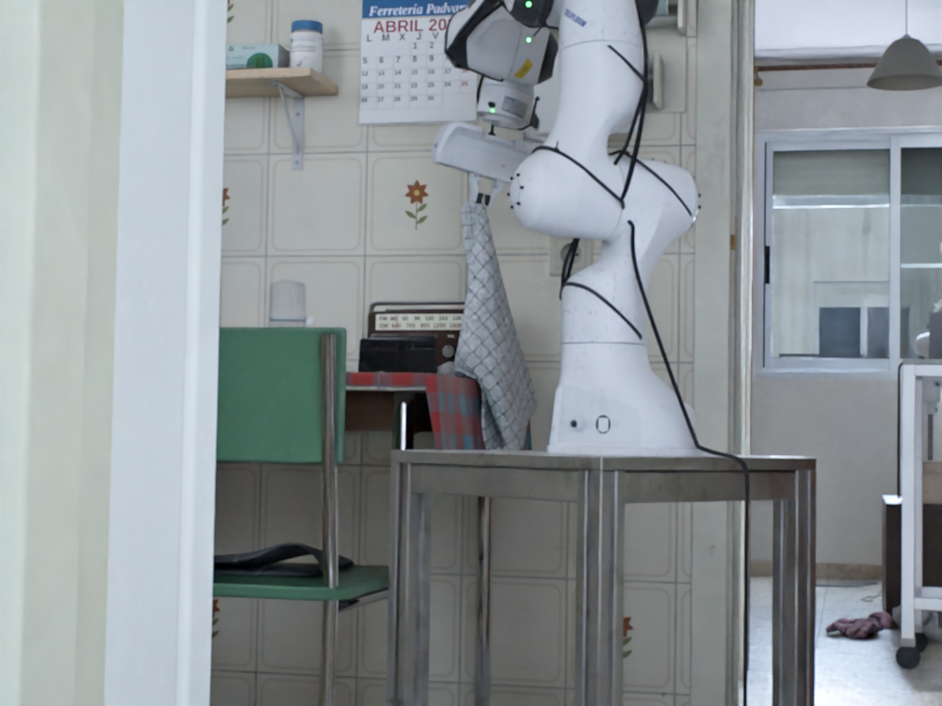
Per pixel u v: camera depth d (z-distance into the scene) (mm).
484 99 2738
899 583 5852
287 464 3187
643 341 2131
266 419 2321
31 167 347
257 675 3177
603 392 2069
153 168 1026
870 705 4154
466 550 3099
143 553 1015
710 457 1993
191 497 1091
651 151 3061
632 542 3030
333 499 2292
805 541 2113
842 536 7901
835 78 8025
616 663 1879
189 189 1097
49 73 353
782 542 2112
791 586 2096
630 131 2124
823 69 7851
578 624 1888
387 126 3179
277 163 3225
